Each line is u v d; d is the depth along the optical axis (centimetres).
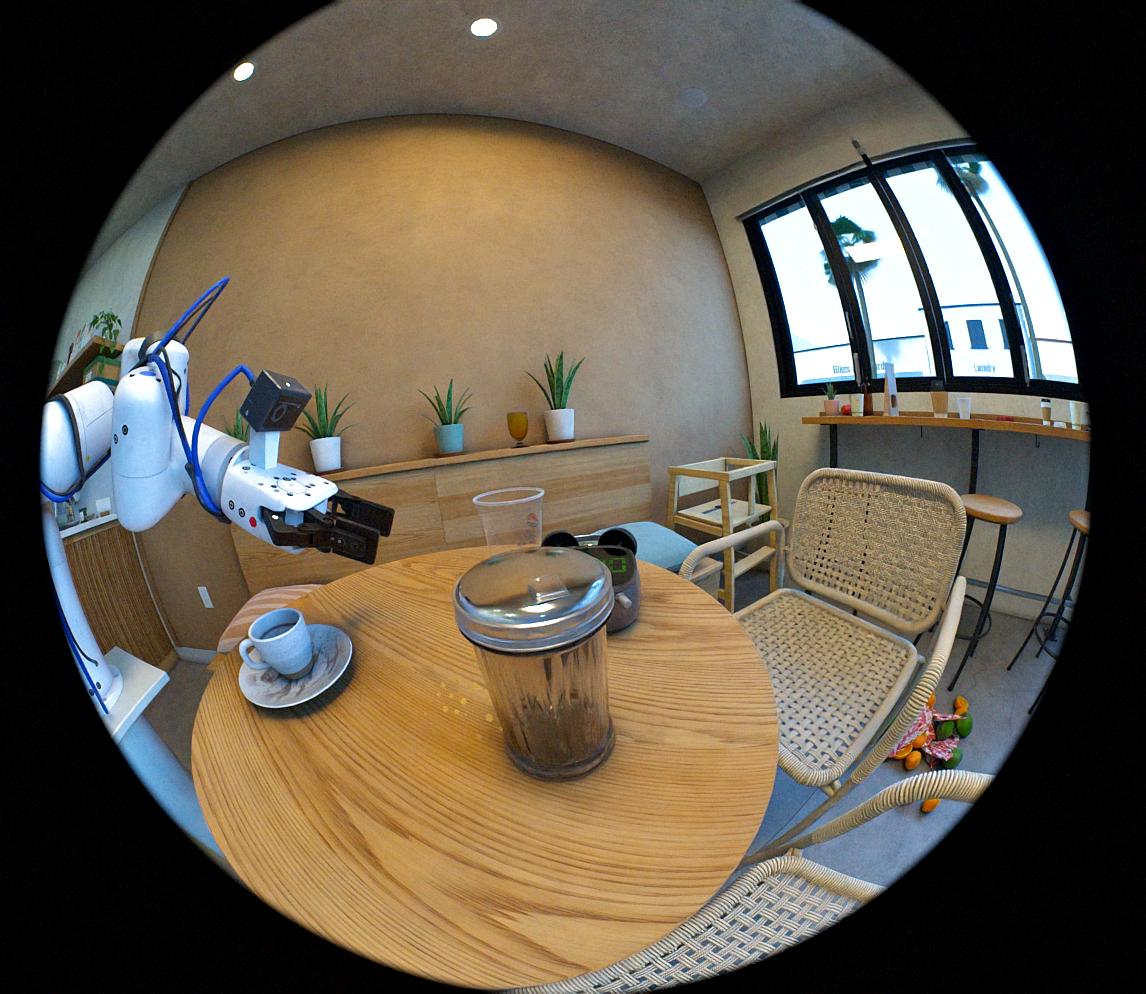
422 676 20.8
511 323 116.8
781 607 62.5
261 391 15.8
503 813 9.0
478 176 99.1
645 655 22.7
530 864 5.6
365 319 92.3
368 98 45.9
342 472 83.5
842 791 11.6
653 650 23.2
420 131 78.9
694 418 162.4
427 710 16.9
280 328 76.1
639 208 137.5
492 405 117.4
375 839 5.0
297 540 16.2
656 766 11.7
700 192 159.9
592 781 11.3
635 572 27.9
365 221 82.8
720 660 20.0
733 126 86.4
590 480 120.9
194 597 58.2
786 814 25.4
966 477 53.6
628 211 134.6
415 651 24.2
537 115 96.3
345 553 20.1
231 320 62.6
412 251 95.1
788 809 26.6
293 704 12.0
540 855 6.2
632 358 142.1
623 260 135.8
